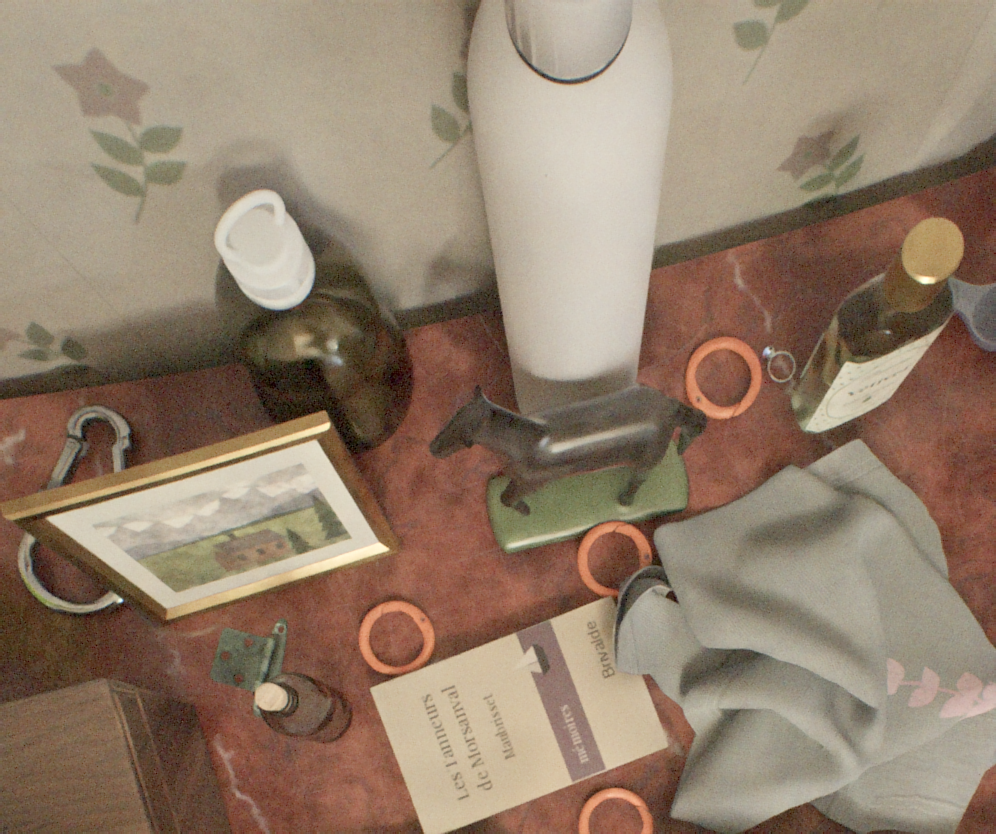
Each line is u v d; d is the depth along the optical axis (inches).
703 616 21.04
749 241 24.51
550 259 15.22
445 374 22.75
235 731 22.43
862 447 21.78
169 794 19.65
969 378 22.70
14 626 22.53
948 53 20.38
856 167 22.92
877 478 21.79
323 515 20.39
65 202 18.61
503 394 22.73
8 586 22.57
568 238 14.64
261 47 16.24
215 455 17.56
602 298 16.39
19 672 22.49
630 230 15.03
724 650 22.05
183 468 17.55
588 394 19.78
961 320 22.75
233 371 22.76
